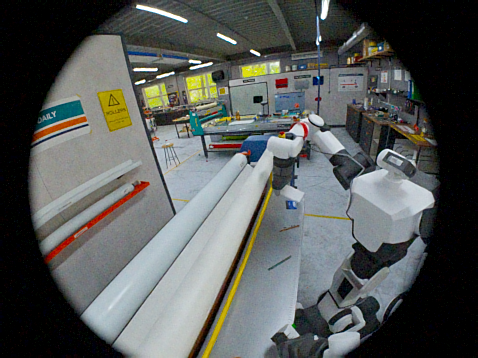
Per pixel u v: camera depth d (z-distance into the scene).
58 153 1.291
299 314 1.186
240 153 1.405
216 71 10.305
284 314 0.664
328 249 1.934
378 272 0.675
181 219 0.703
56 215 1.291
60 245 1.201
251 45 8.287
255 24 5.419
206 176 4.112
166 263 0.577
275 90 6.770
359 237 0.667
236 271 0.877
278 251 0.951
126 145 1.922
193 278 0.408
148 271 0.519
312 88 6.280
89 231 1.572
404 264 1.551
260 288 0.781
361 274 0.725
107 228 1.751
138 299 0.467
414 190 0.508
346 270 0.836
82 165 1.495
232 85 7.243
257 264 0.897
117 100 1.759
